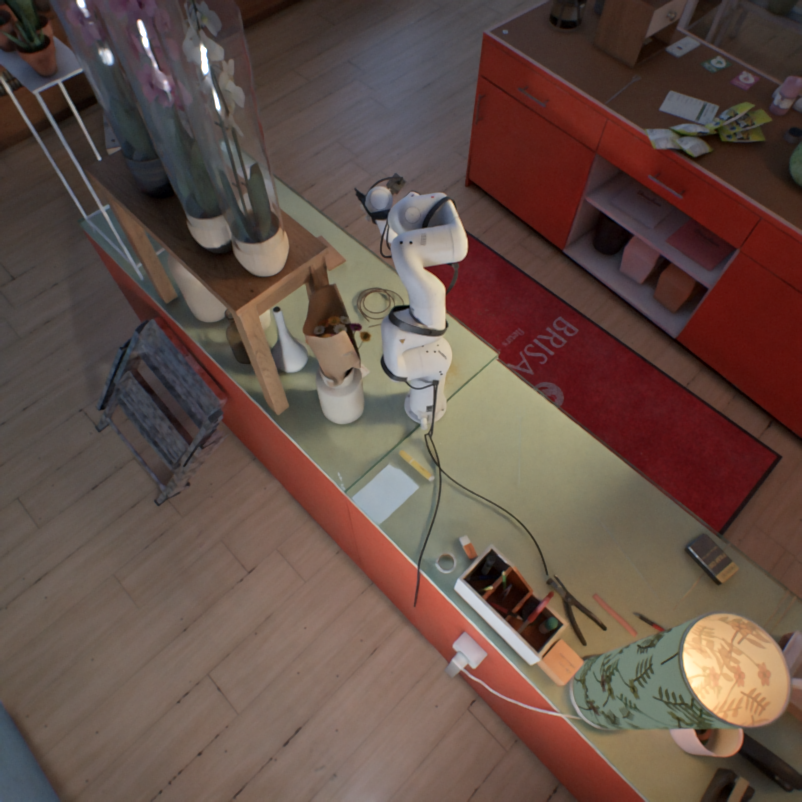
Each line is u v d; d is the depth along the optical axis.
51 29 1.445
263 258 1.289
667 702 0.925
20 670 2.284
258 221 1.286
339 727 2.191
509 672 1.547
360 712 2.214
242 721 2.201
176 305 1.982
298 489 2.331
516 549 1.591
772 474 2.668
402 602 2.184
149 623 2.365
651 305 3.006
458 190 3.532
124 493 2.625
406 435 1.752
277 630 2.352
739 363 2.705
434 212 1.388
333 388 1.618
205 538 2.529
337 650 2.317
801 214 2.200
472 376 1.850
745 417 2.805
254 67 4.110
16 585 2.436
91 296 3.151
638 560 1.577
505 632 1.414
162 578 2.449
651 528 1.618
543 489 1.672
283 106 3.907
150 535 2.535
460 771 2.125
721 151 2.366
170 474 2.668
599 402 2.838
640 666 1.004
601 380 2.896
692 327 2.800
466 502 1.654
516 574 1.447
